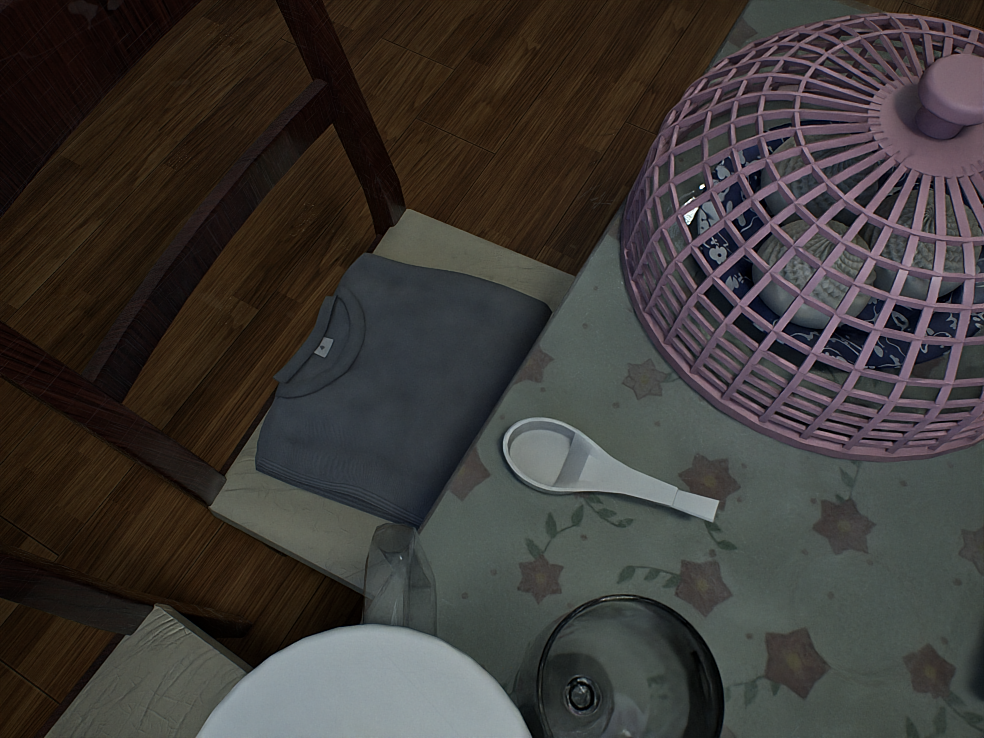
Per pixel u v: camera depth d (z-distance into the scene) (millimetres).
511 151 1511
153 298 620
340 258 1408
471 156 1507
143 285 618
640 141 1518
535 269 866
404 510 709
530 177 1483
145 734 668
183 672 688
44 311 1367
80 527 1200
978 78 371
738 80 440
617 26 1654
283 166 715
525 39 1641
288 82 1596
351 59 1622
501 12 1677
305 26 658
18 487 1229
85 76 520
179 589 1157
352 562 728
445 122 1545
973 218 466
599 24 1657
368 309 787
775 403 433
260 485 762
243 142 1529
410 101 1570
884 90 410
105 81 537
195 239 644
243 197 682
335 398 742
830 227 460
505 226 1434
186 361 1321
